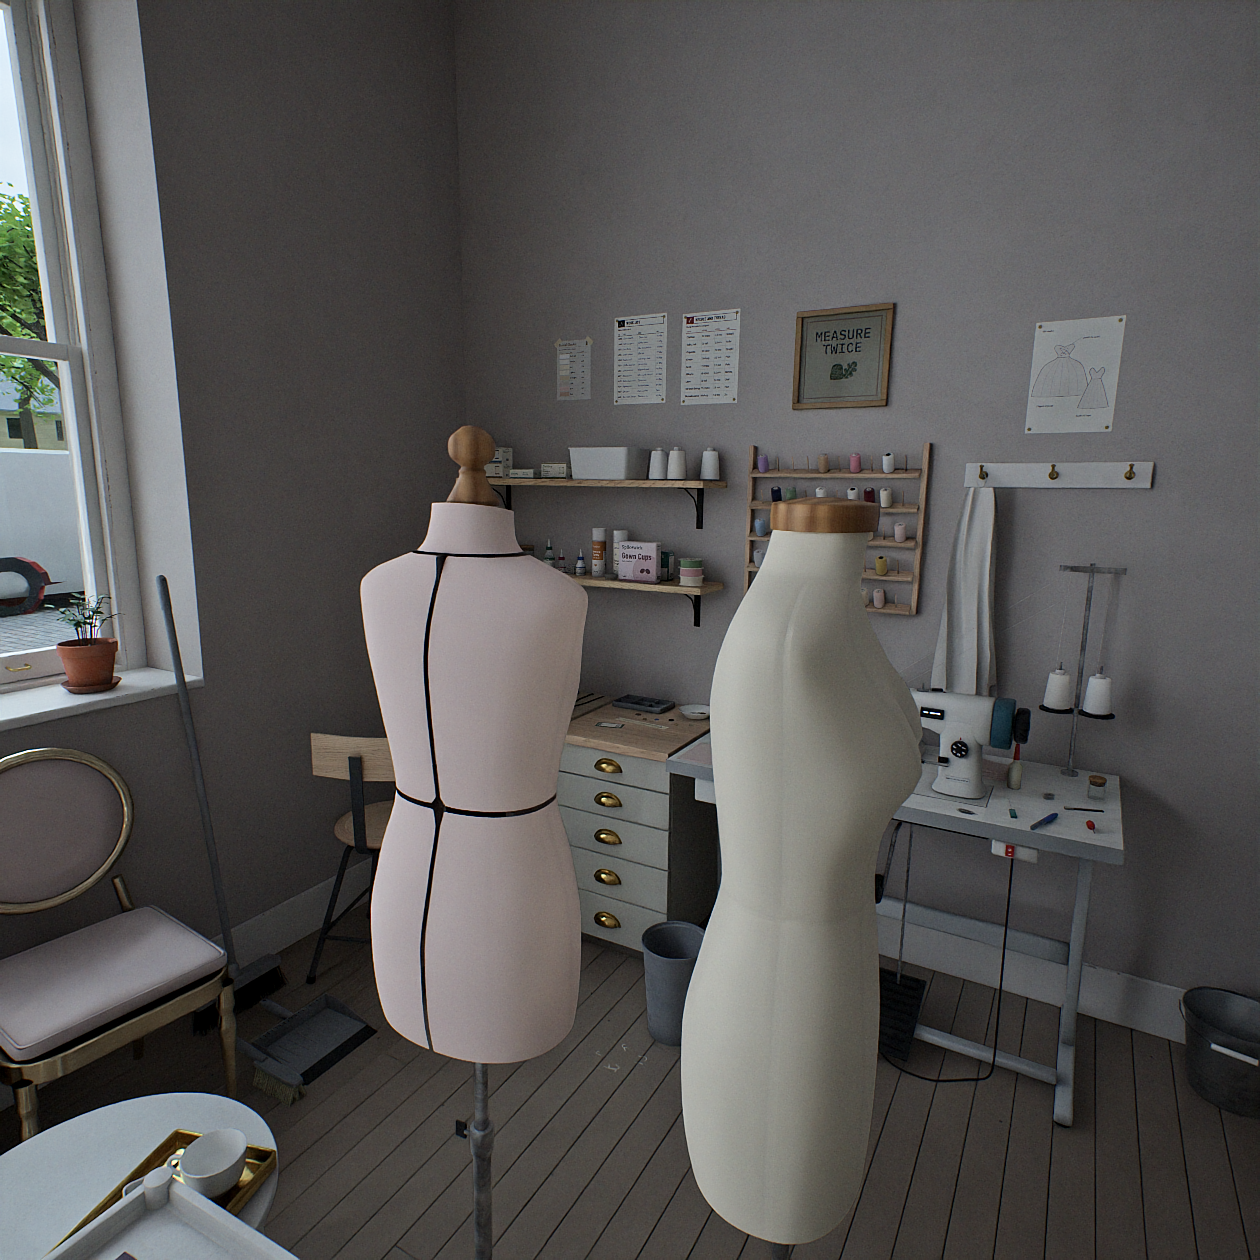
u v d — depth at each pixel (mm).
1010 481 2370
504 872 1088
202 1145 1365
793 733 764
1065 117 2200
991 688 2472
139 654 2544
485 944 1083
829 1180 859
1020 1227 1793
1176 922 2354
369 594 1131
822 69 2472
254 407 2500
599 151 2861
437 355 3148
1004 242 2307
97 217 2334
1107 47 2137
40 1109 2097
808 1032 830
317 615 2775
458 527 1071
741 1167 862
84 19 2234
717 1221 1788
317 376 2685
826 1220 874
